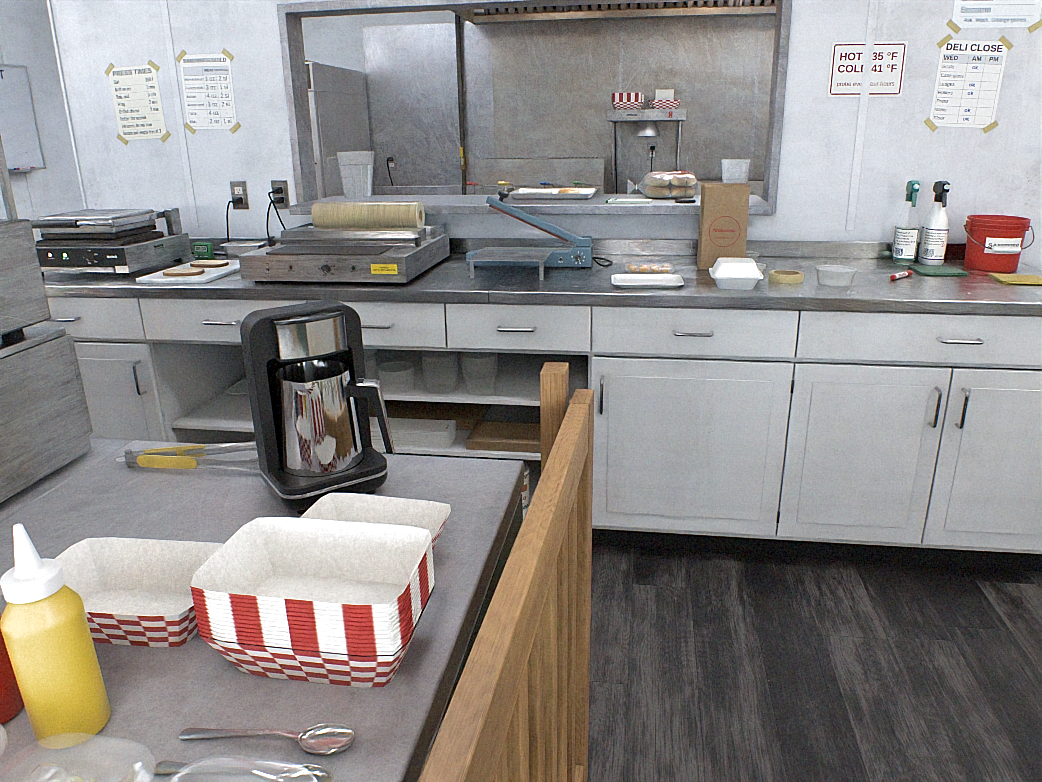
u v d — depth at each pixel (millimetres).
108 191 3128
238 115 2938
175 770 563
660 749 1728
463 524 929
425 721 621
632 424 2339
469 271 2582
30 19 4218
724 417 2285
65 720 580
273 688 656
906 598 2261
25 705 579
